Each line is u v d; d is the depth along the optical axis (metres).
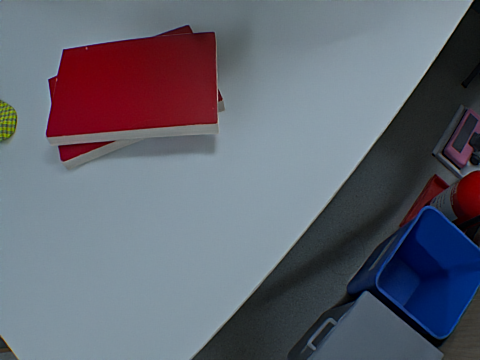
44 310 0.322
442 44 0.432
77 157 0.362
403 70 0.415
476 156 1.276
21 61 0.423
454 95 1.431
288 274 1.195
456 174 1.297
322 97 0.400
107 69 0.375
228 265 0.341
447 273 1.015
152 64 0.376
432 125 1.379
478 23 1.591
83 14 0.446
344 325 0.749
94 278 0.335
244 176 0.370
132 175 0.370
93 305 0.326
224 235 0.350
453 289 0.916
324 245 1.227
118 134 0.356
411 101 1.414
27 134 0.386
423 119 1.388
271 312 1.154
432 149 1.344
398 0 0.456
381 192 1.287
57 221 0.353
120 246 0.346
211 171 0.371
